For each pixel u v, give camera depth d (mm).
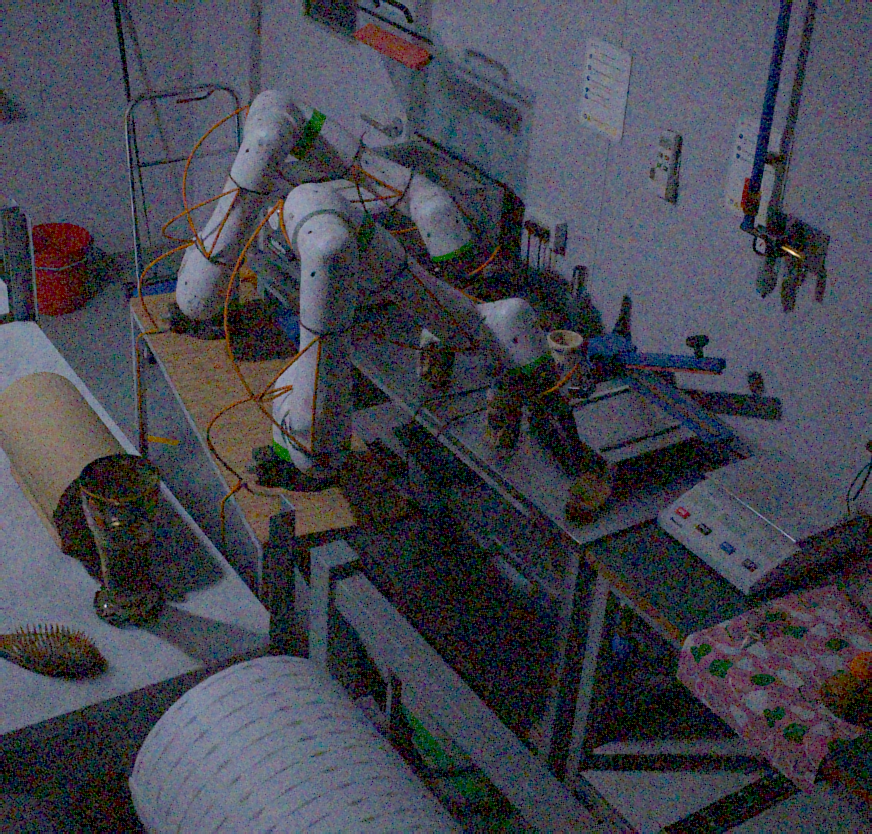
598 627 2893
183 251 5750
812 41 2791
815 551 2769
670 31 3136
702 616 2664
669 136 3192
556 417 3120
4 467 2059
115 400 4726
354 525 2893
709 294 3245
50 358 2342
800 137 2886
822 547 2777
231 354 2674
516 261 3874
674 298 3353
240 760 1353
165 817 1386
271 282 3788
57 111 5162
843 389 2957
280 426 2705
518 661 3399
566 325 3446
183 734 1401
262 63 4885
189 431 4591
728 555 2764
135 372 3775
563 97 3524
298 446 2742
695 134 3153
